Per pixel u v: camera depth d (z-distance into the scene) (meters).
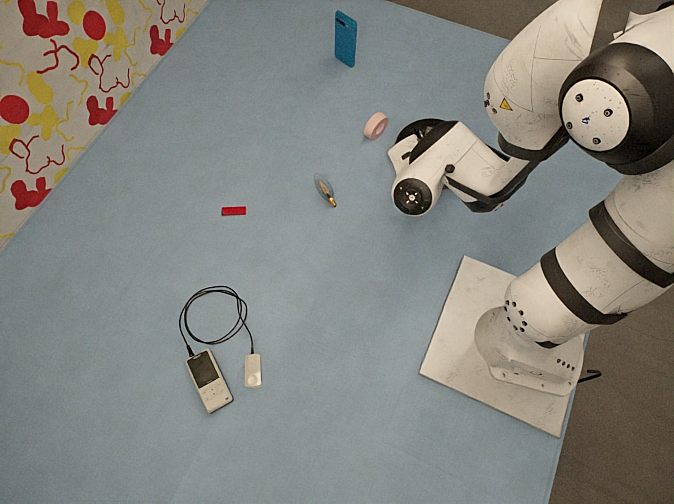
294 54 1.330
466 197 0.806
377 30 1.371
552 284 0.612
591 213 0.550
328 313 1.016
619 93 0.387
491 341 0.922
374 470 0.889
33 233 1.092
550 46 0.486
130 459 0.895
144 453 0.899
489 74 0.591
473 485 0.879
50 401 0.938
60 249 1.076
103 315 1.012
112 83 1.187
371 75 1.299
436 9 2.563
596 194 1.143
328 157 1.185
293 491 0.873
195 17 1.389
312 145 1.200
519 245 1.085
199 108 1.248
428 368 0.956
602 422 1.685
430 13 2.550
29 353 0.977
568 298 0.599
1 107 0.937
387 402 0.940
